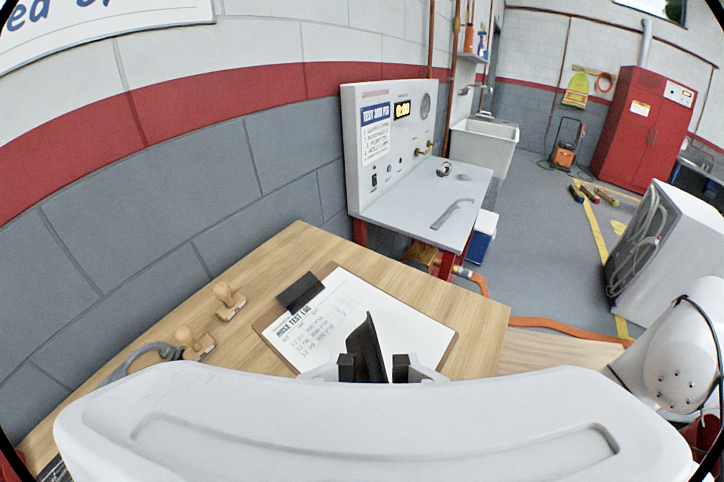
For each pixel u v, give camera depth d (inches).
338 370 4.66
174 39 11.17
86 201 10.05
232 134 17.72
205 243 18.68
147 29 9.47
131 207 12.73
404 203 37.37
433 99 45.89
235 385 3.07
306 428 2.34
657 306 38.68
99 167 10.26
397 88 32.28
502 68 142.87
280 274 20.45
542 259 68.53
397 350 14.48
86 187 9.86
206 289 18.90
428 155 53.86
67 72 6.77
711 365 3.12
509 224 84.77
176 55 11.77
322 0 19.17
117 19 7.69
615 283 52.37
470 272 52.32
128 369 12.21
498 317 16.10
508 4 115.62
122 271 13.03
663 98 73.74
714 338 3.53
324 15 20.23
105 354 12.35
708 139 69.88
